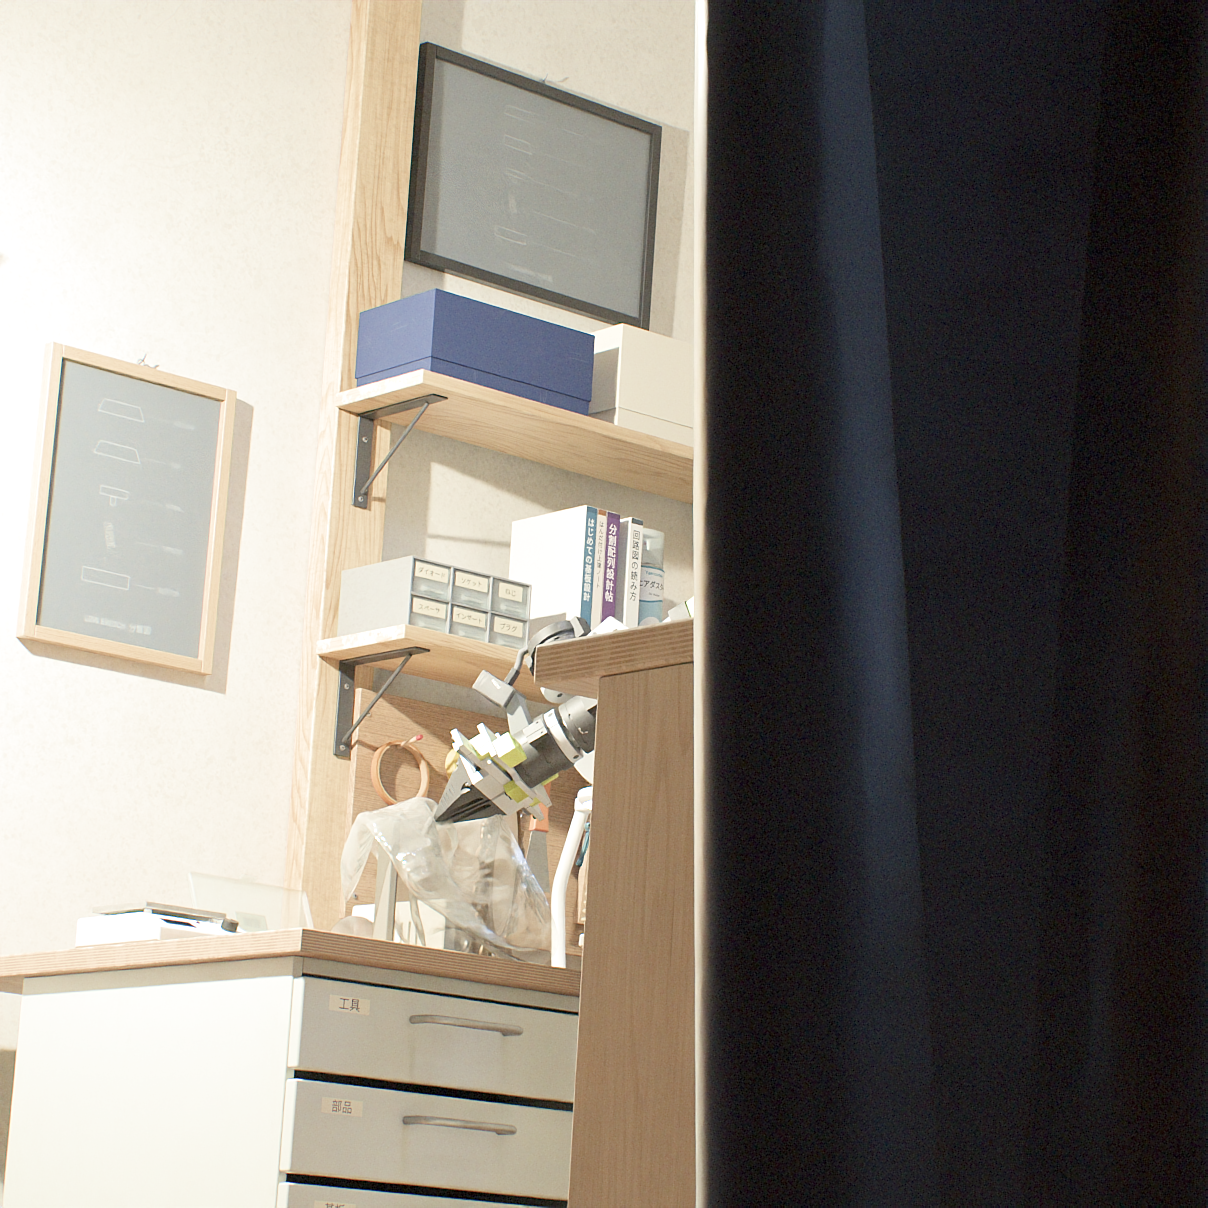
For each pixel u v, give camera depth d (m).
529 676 4.386
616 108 4.842
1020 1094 0.249
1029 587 0.258
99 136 4.265
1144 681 0.258
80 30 4.266
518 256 4.677
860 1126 0.249
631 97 4.864
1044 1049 0.249
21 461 4.133
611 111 4.806
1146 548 0.260
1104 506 0.260
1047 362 0.263
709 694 0.267
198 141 4.362
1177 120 0.270
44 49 4.228
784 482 0.263
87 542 4.168
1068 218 0.266
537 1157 3.567
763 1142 0.253
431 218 4.585
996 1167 0.247
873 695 0.256
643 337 4.535
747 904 0.258
